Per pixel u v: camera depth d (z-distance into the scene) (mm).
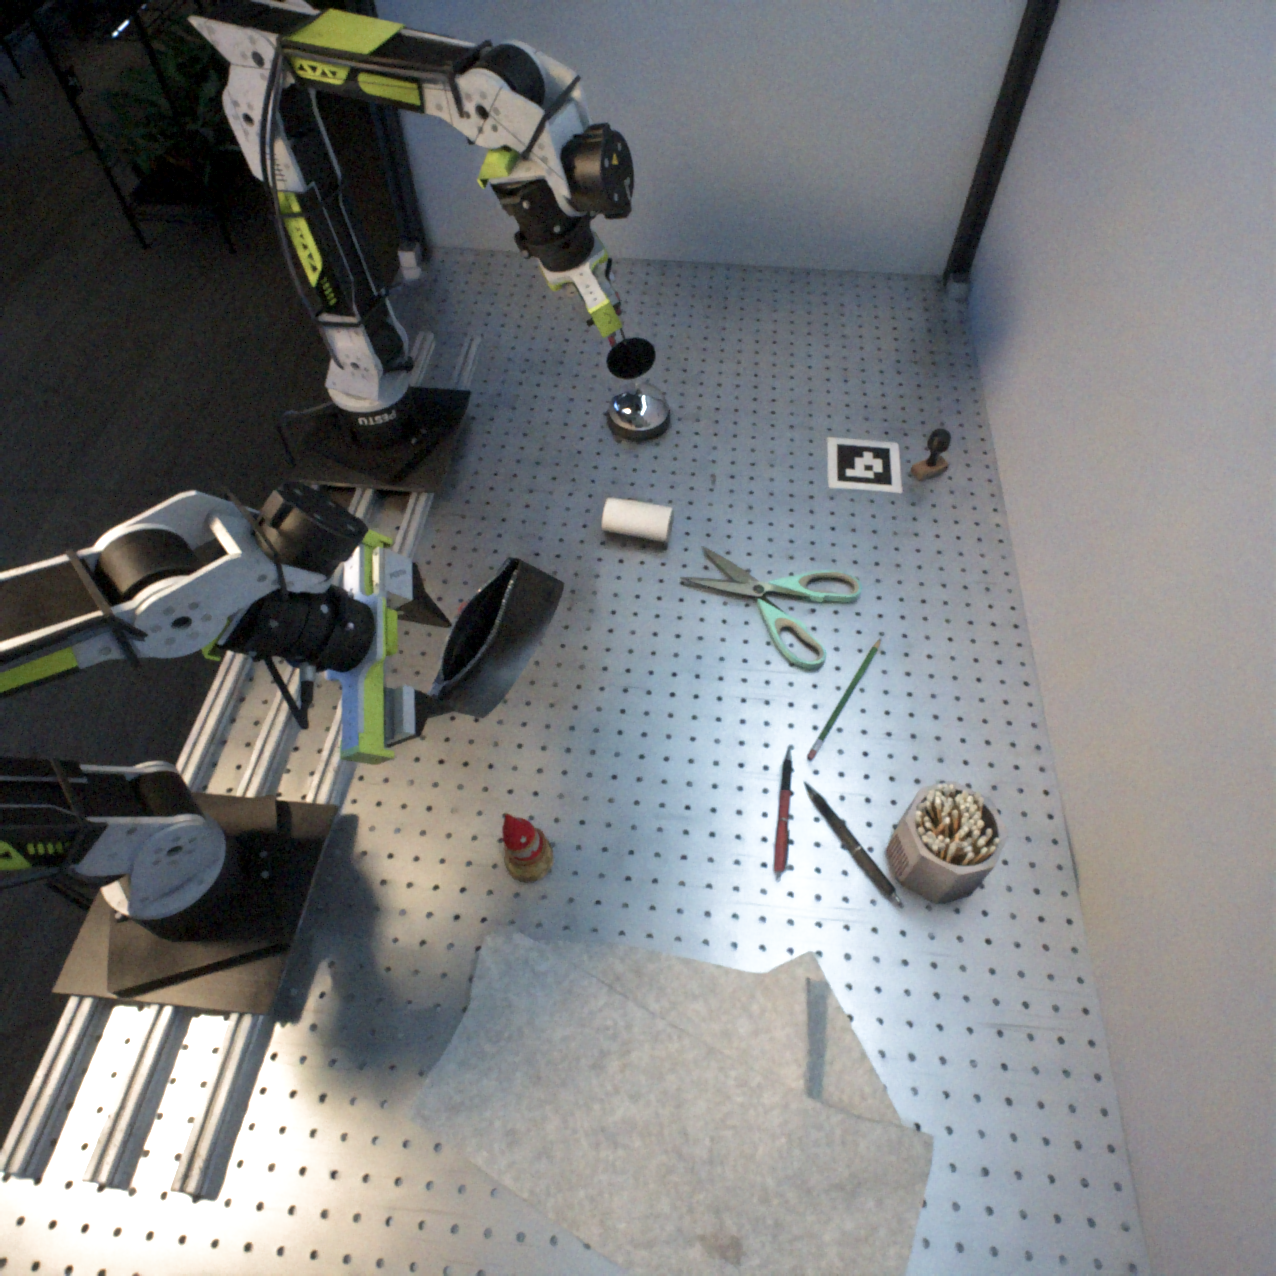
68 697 1980
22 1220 674
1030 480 1016
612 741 904
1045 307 1014
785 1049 726
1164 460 722
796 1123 689
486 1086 718
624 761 891
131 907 679
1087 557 850
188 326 2762
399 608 720
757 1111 703
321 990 763
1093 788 800
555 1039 728
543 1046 727
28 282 2893
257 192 3220
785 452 1150
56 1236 662
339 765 870
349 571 694
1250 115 643
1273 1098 536
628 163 754
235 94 778
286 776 880
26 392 2578
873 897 811
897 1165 679
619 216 762
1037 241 1057
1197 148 712
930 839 752
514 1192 676
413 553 1042
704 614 998
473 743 902
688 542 1060
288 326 2764
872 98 1182
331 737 883
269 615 582
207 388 2592
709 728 913
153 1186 680
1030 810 861
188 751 873
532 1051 726
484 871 824
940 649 971
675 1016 749
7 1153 675
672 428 1176
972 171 1246
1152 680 713
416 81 707
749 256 1382
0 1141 1481
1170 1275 627
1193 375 689
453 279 1371
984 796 790
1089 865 796
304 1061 741
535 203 759
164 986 740
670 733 909
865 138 1224
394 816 856
